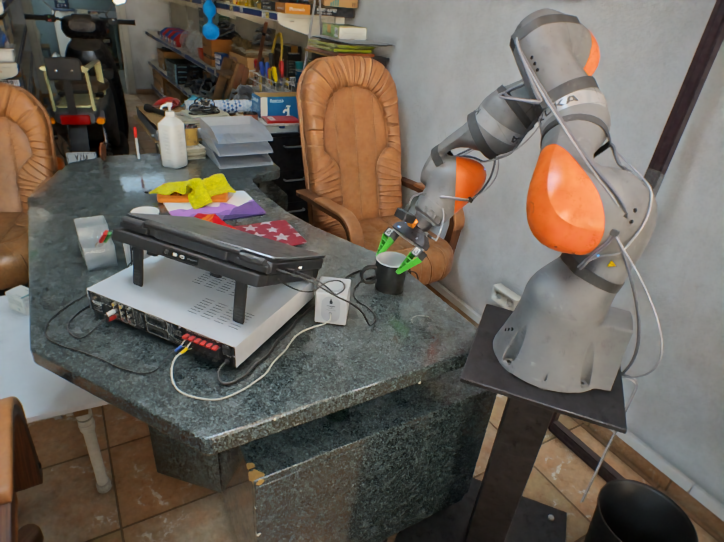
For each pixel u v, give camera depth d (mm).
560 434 1908
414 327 1236
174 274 1238
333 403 1003
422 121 2573
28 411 1307
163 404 944
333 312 1197
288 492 1094
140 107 2885
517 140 1196
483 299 2416
